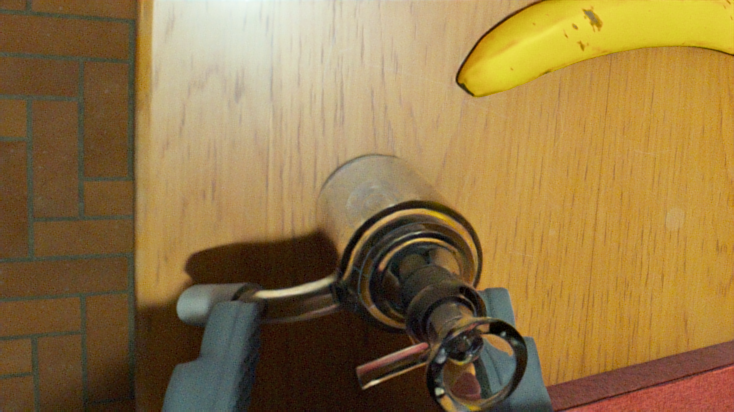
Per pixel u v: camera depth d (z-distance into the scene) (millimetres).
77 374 965
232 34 252
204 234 257
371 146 285
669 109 360
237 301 194
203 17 246
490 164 313
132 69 948
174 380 164
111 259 967
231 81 254
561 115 328
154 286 251
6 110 879
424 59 290
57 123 910
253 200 264
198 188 254
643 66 348
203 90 250
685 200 375
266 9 256
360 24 275
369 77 280
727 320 405
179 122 247
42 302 930
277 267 272
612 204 351
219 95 253
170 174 248
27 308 922
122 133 952
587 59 331
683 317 387
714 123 377
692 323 391
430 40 291
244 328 185
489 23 303
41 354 938
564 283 343
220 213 259
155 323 253
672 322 383
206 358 172
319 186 276
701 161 376
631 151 352
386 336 300
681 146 368
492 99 309
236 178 260
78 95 919
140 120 242
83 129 928
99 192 948
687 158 371
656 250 370
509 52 286
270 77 261
